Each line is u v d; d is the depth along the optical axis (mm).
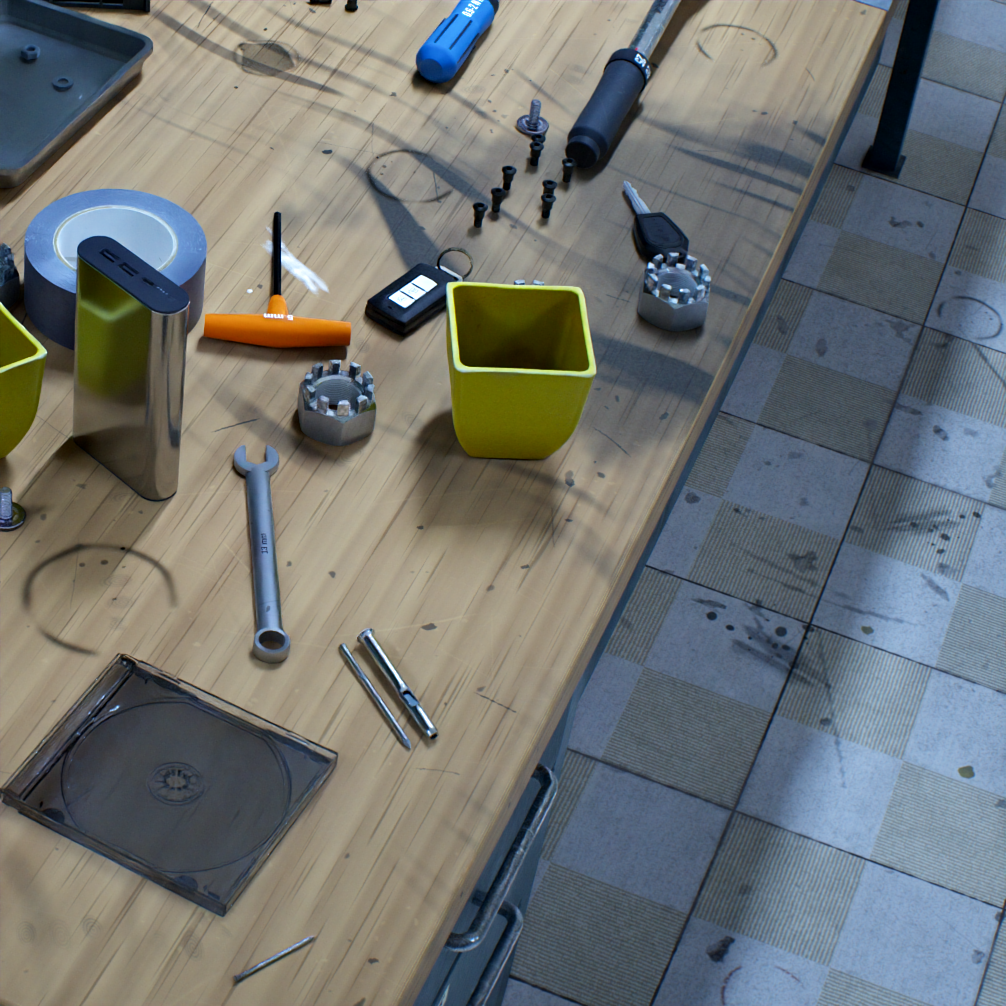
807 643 2644
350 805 1305
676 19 1939
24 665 1376
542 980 2288
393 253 1683
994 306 3128
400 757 1333
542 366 1549
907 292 3143
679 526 2784
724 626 2662
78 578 1431
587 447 1535
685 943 2324
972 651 2640
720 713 2561
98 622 1404
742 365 3013
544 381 1456
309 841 1285
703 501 2818
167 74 1845
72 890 1255
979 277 3176
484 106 1828
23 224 1693
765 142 1809
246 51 1873
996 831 2438
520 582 1441
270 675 1377
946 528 2794
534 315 1527
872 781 2490
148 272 1414
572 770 2496
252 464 1504
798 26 1941
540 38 1907
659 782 2485
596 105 1778
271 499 1484
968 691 2592
